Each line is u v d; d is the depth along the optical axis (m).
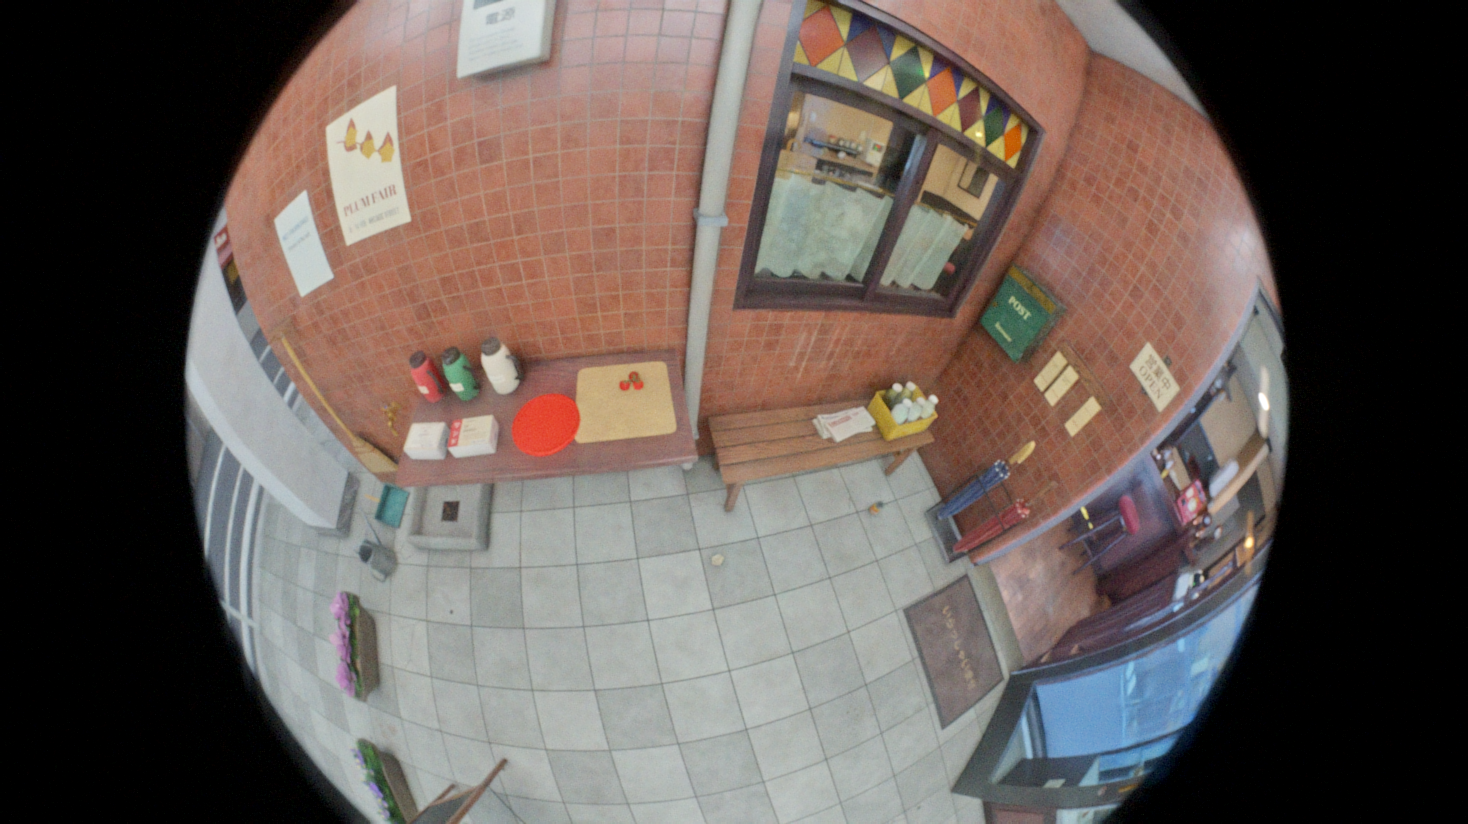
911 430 1.626
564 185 0.679
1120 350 0.754
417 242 0.601
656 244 0.897
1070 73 0.374
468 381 0.885
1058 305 0.950
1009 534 1.380
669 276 0.993
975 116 0.714
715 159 0.681
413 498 1.215
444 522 1.276
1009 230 1.079
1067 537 1.790
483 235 0.690
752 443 1.504
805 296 1.264
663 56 0.486
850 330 1.384
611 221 0.802
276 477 0.467
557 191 0.685
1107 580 1.376
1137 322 0.646
